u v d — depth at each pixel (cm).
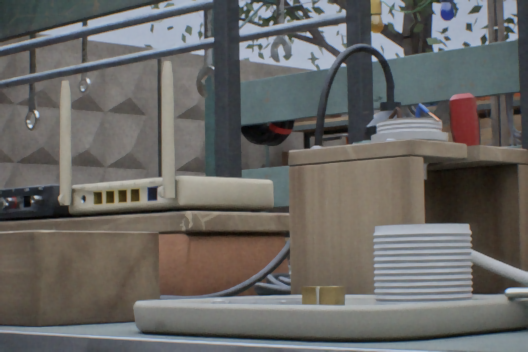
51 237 61.1
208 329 50.1
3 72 661.0
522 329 50.7
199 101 755.4
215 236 112.5
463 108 132.5
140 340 51.3
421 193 61.1
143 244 65.3
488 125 834.0
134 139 720.2
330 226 64.2
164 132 111.2
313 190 65.0
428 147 61.7
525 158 67.5
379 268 51.4
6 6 182.7
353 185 63.2
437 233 50.2
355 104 133.0
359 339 45.3
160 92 740.0
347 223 63.4
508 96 335.5
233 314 49.0
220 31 132.6
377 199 62.1
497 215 67.9
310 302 50.2
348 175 63.4
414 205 60.7
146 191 114.6
